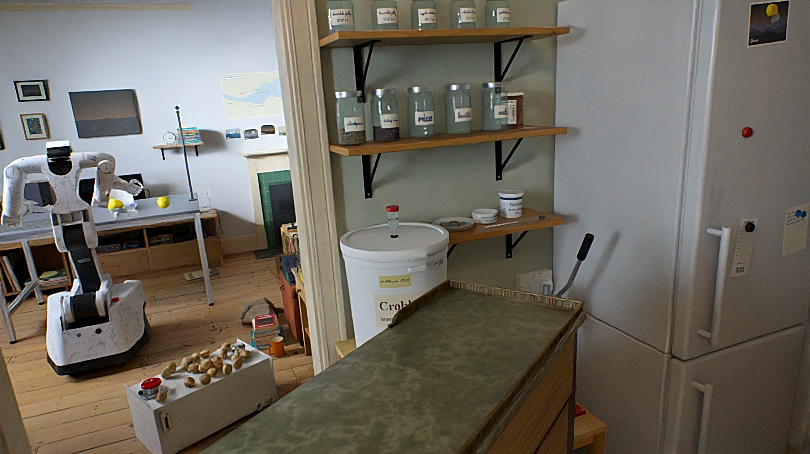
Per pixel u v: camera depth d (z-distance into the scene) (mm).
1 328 3826
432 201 1774
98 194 3188
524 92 1812
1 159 4436
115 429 2516
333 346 1740
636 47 1482
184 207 3902
